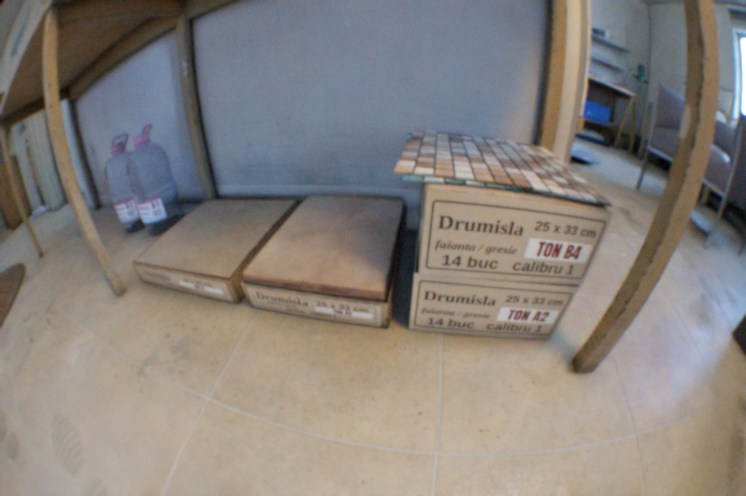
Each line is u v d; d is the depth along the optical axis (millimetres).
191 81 606
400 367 396
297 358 407
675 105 753
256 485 242
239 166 796
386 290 444
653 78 1943
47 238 802
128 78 614
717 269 536
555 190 297
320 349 422
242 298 506
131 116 712
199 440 277
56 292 477
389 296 435
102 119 721
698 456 140
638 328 406
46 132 880
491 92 563
